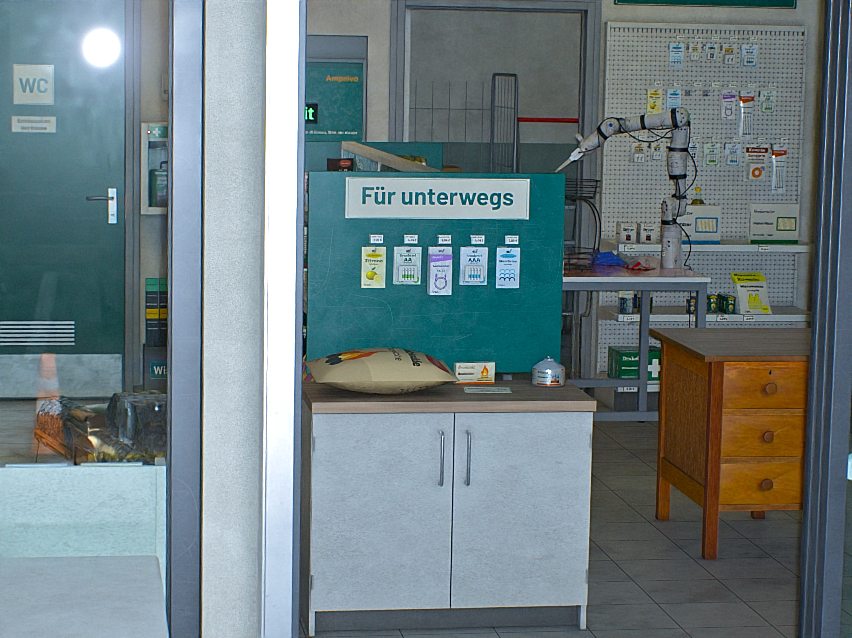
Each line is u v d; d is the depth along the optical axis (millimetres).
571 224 13821
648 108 10748
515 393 6496
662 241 9672
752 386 7418
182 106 3693
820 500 3999
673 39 10845
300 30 3664
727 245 10681
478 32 13559
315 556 6335
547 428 6397
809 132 11087
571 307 13894
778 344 7682
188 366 3754
